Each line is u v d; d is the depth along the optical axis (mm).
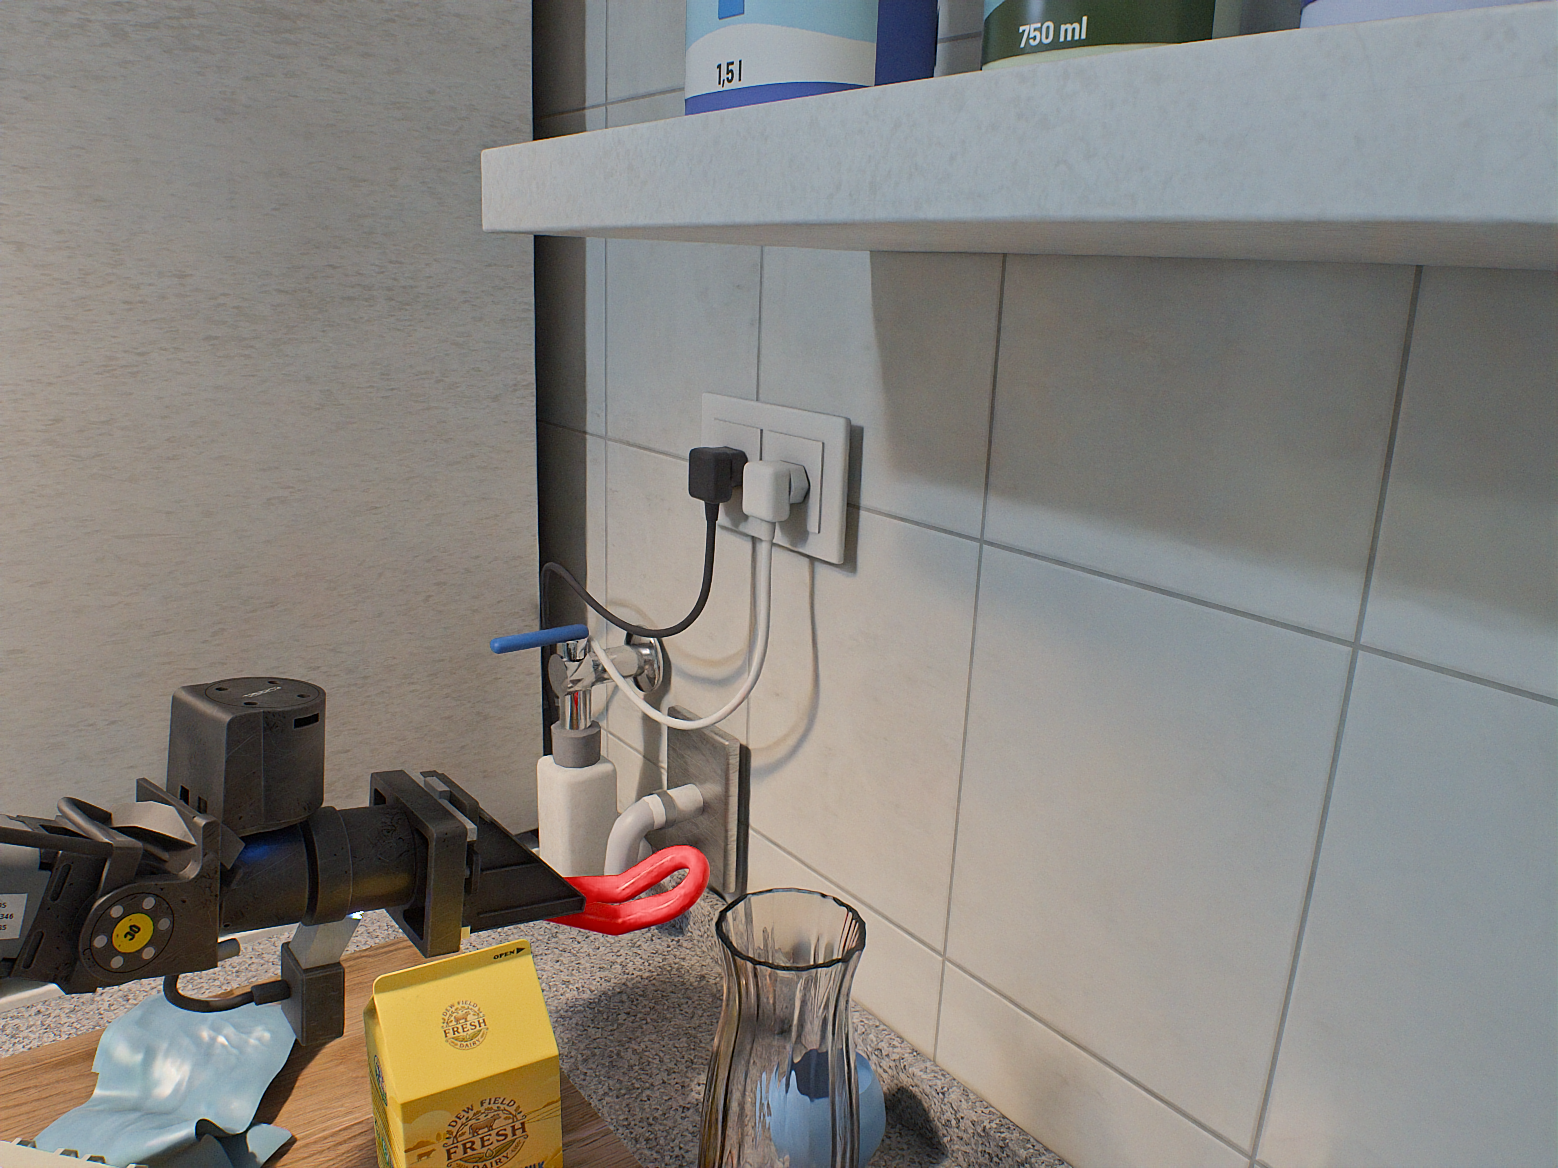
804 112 310
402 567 842
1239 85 210
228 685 557
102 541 713
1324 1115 470
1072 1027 580
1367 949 446
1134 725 525
